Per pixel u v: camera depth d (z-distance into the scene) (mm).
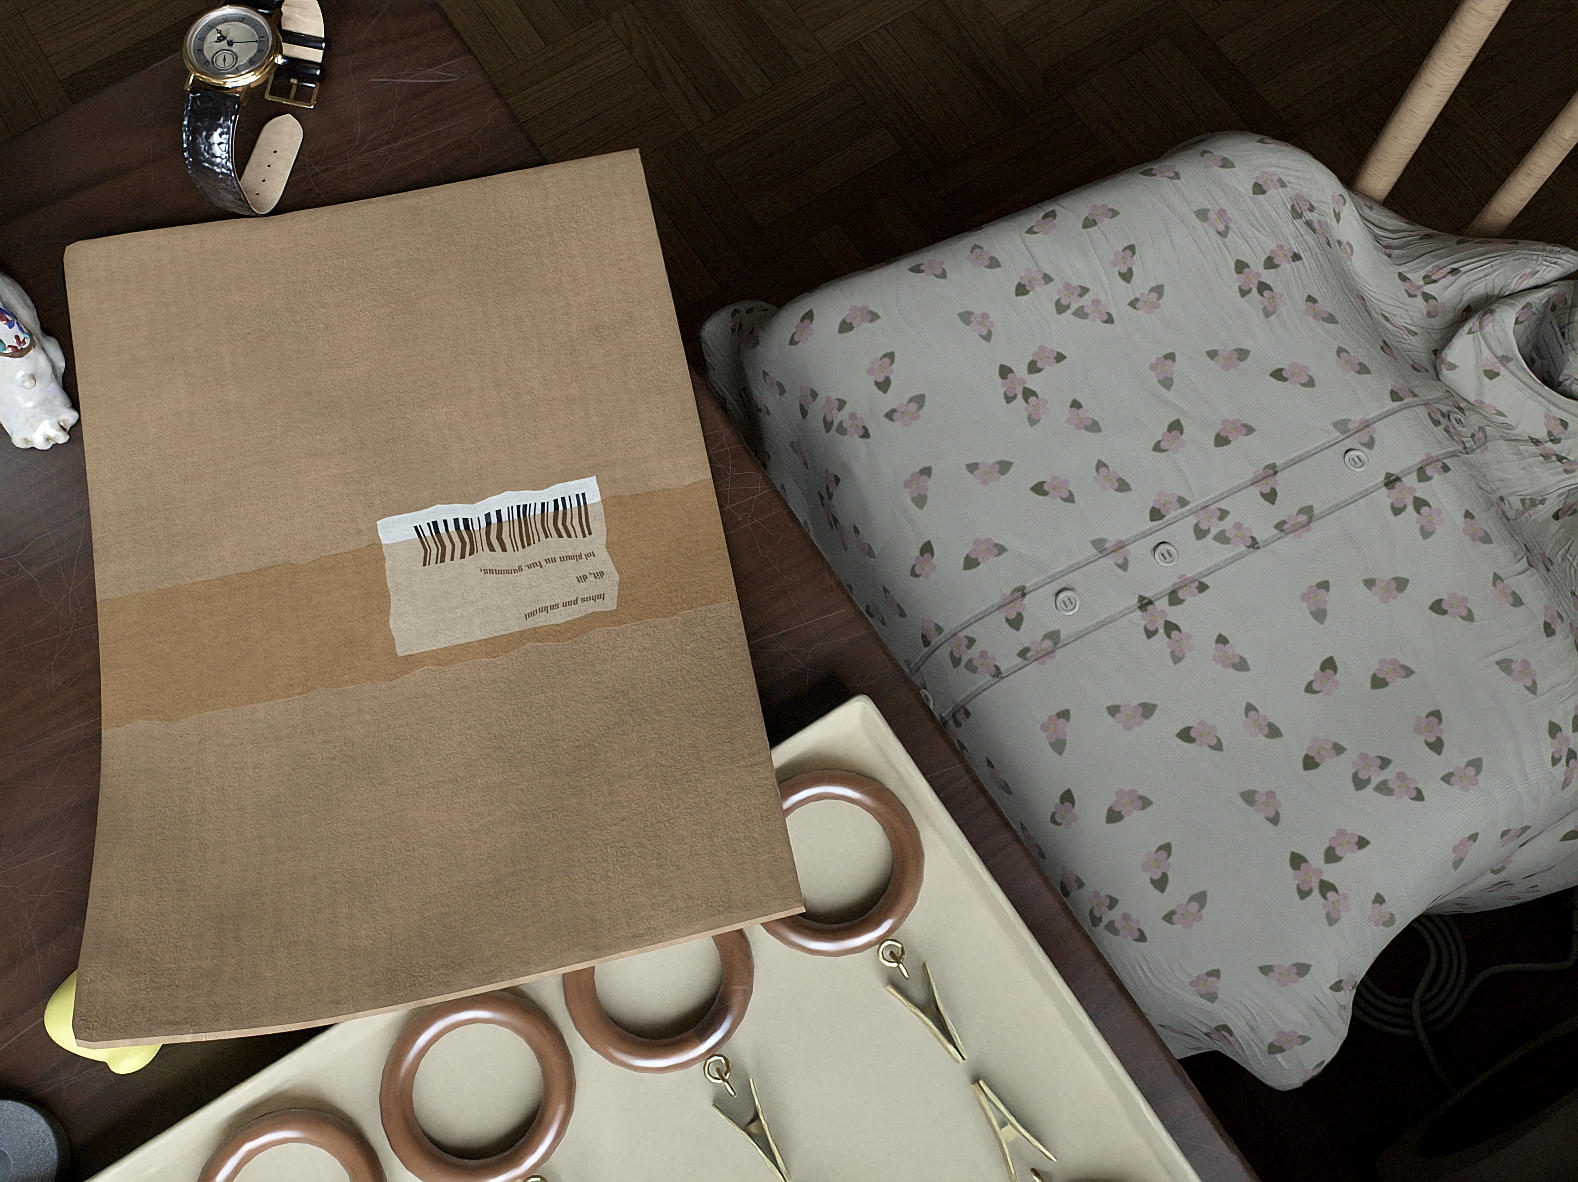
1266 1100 1175
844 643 512
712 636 500
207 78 519
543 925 452
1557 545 726
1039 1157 456
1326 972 642
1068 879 678
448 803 481
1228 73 1479
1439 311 752
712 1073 465
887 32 1499
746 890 447
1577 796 684
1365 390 715
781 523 526
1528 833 683
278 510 524
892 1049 467
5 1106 458
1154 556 693
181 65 590
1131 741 668
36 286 559
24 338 516
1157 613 684
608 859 460
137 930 453
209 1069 470
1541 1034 1149
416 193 565
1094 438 712
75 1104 467
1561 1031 1120
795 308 744
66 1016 450
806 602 517
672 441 532
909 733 502
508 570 517
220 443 533
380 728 497
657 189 1444
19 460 537
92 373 540
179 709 500
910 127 1463
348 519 523
